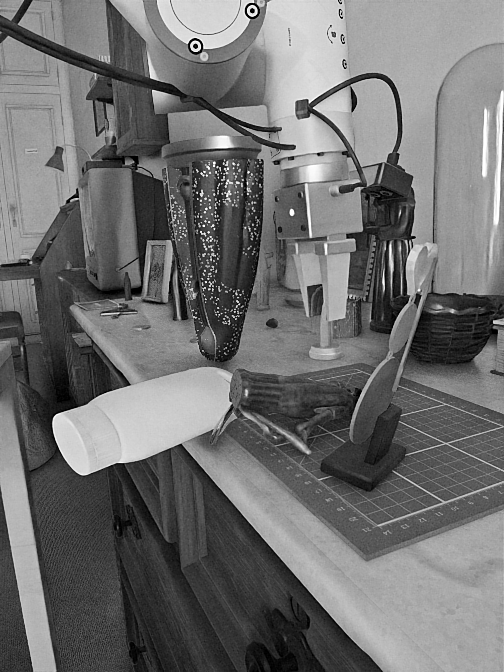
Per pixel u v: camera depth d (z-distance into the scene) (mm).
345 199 488
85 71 3544
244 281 486
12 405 569
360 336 620
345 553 223
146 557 833
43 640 630
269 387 325
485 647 169
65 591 1401
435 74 817
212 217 465
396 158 530
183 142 458
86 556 1551
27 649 1205
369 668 236
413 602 192
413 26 844
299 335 641
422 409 374
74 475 2070
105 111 3054
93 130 3531
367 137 987
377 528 234
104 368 926
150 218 1500
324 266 496
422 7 821
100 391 940
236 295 490
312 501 260
